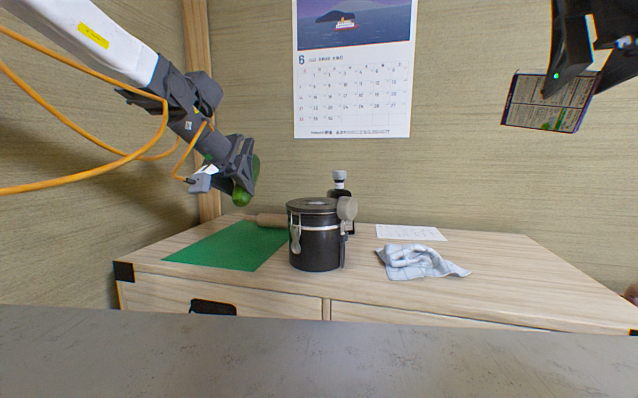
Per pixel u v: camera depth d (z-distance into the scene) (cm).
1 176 49.1
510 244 67.4
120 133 70.5
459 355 30.2
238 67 88.6
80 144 61.4
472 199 78.3
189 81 46.2
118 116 69.7
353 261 57.2
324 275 50.9
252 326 35.0
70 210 60.1
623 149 67.5
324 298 47.0
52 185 21.7
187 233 75.8
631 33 24.5
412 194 82.2
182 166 92.2
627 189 68.8
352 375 27.5
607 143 68.1
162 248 64.5
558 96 33.6
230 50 88.2
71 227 60.5
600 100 66.9
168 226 87.5
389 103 78.9
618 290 73.3
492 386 26.2
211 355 30.1
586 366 28.7
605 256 72.6
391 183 83.2
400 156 81.1
